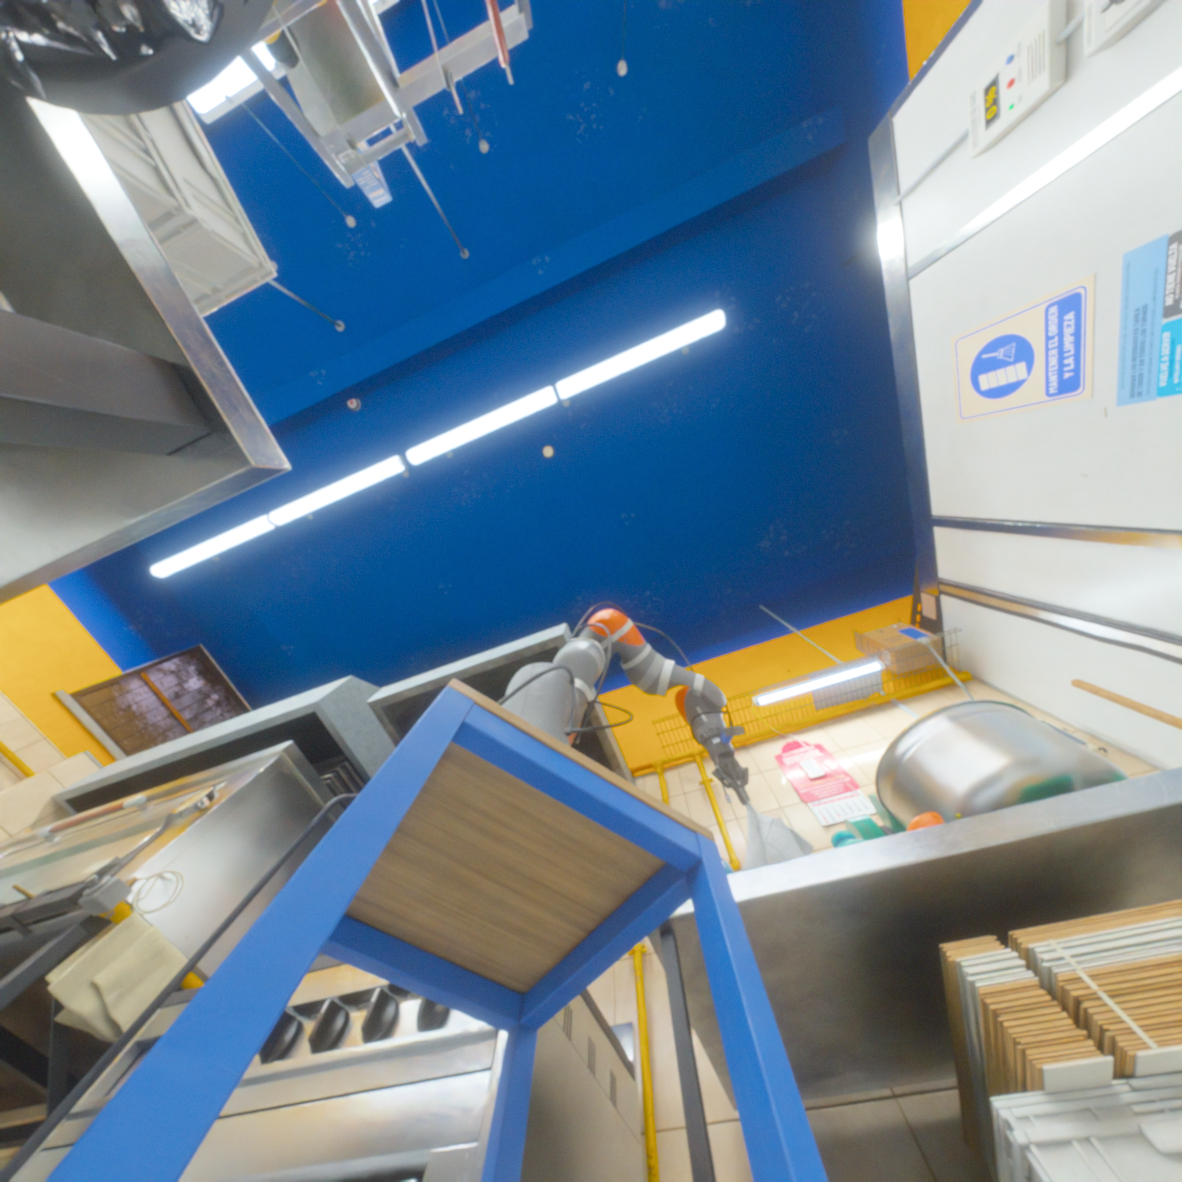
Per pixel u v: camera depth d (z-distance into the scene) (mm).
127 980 844
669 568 3249
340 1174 469
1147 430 932
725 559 3211
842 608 2765
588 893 453
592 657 955
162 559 3348
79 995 785
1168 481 928
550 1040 600
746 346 2713
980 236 1124
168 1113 118
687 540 3169
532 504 3109
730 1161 805
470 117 2363
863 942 651
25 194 349
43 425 306
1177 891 593
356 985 681
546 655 1875
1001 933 634
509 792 407
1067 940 492
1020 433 1203
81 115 370
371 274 2637
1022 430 1195
